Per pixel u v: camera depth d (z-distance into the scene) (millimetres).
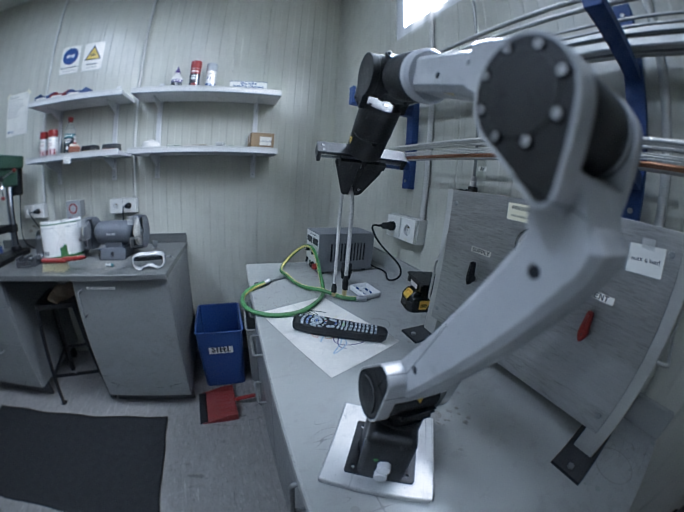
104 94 970
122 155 1162
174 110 1307
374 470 241
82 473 628
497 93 94
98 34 961
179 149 1206
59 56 899
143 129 1273
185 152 1256
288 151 1608
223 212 1579
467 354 143
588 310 257
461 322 152
